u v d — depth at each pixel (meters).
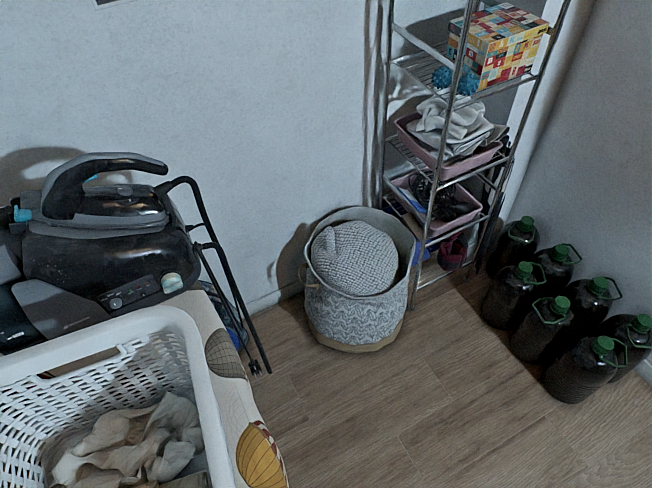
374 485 1.397
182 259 0.828
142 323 0.589
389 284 1.419
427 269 1.928
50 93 0.901
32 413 0.634
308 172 1.421
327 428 1.520
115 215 0.772
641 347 1.332
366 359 1.675
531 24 1.022
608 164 1.352
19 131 0.923
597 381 1.343
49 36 0.832
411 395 1.574
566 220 1.598
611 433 1.449
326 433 1.509
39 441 0.717
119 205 0.774
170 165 1.156
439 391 1.577
